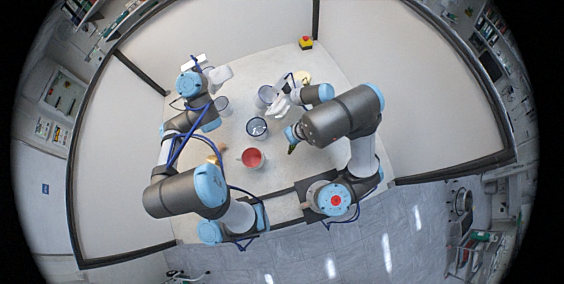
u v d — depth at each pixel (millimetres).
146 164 598
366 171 335
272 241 1279
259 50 833
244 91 761
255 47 802
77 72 474
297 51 797
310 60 764
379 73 446
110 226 283
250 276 1192
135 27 346
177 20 456
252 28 665
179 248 1351
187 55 682
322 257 1166
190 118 334
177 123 335
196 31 565
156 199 203
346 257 1125
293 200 586
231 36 676
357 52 513
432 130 286
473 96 113
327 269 1119
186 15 454
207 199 202
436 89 227
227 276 1211
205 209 223
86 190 228
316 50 783
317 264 1151
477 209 739
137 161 541
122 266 675
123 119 487
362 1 304
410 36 227
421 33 185
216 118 358
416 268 872
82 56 410
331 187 363
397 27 251
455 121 191
